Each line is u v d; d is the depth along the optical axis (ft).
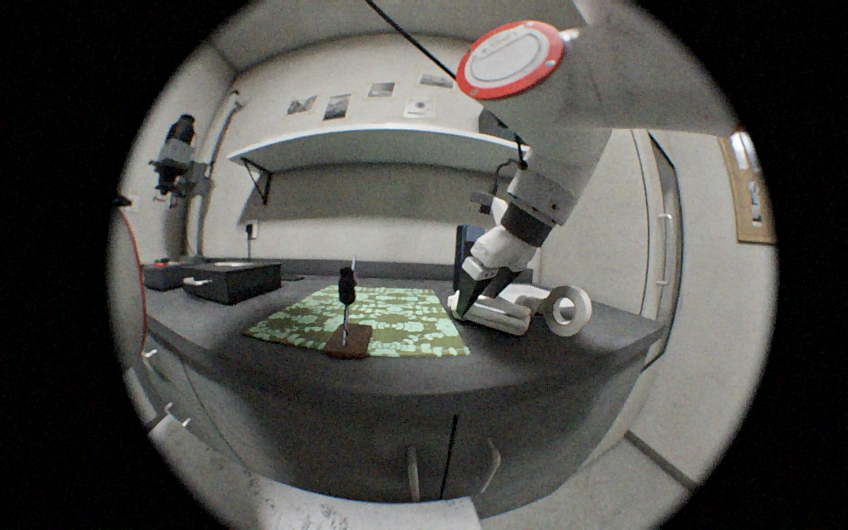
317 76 1.655
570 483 1.202
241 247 1.862
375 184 2.150
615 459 1.246
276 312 0.777
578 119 0.244
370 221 2.197
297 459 0.462
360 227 2.184
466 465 0.596
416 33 1.751
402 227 2.269
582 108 0.211
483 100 0.276
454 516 0.190
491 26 1.450
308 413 0.453
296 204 1.989
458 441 0.559
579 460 0.883
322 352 0.536
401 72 1.928
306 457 0.468
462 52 1.991
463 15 1.249
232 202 1.721
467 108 2.189
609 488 0.785
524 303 1.106
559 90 0.197
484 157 1.899
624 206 1.194
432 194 2.279
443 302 1.332
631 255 1.167
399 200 2.224
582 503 0.770
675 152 1.068
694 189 0.938
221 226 1.714
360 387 0.411
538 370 0.518
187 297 0.540
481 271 0.663
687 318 1.202
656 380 1.498
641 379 1.196
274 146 1.232
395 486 0.562
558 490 1.157
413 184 2.226
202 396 0.330
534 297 1.120
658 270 0.980
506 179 2.408
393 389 0.425
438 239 2.355
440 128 1.452
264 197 1.842
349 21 1.104
